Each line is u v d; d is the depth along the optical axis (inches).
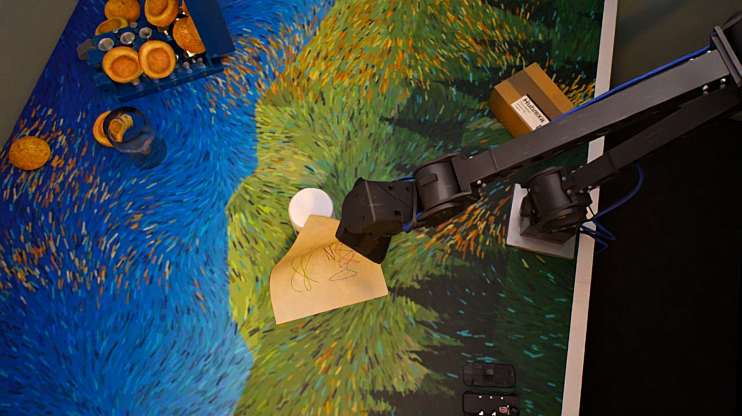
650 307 72.75
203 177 42.86
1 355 38.13
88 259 40.51
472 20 48.27
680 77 22.97
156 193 42.36
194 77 45.45
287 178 42.91
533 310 39.58
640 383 69.44
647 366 70.16
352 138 44.17
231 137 44.08
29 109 44.74
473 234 41.50
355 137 44.21
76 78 45.79
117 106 44.93
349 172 43.15
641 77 25.51
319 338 38.73
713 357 70.65
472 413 36.45
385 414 37.06
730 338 71.49
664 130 28.60
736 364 70.38
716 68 22.32
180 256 40.66
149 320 39.04
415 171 28.68
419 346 38.62
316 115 44.86
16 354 38.16
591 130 24.55
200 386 37.55
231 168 43.15
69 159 43.26
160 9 42.34
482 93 45.74
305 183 42.78
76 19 47.82
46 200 42.06
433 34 47.72
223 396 37.34
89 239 41.04
